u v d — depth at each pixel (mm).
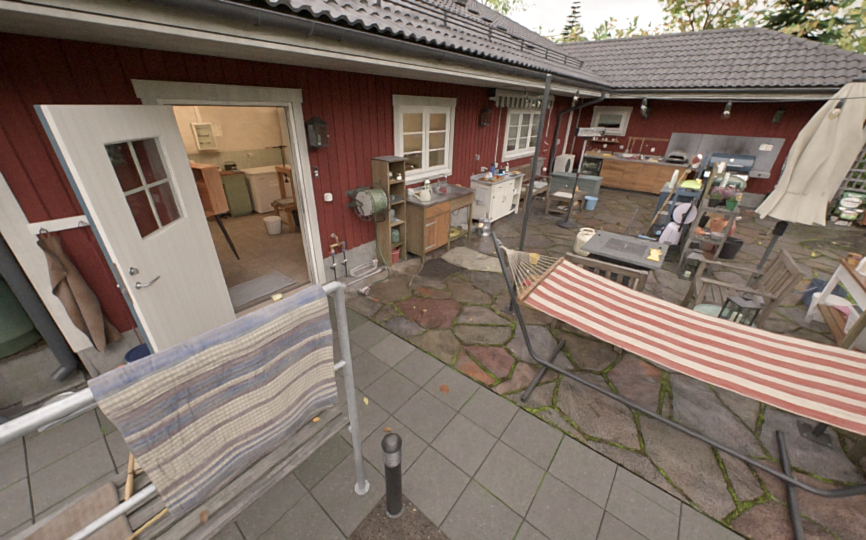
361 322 3457
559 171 8715
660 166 8550
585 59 9865
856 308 3051
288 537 1735
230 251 5004
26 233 2133
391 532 1768
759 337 2101
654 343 2035
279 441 1277
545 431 2343
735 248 5074
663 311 2359
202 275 2777
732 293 3385
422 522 1814
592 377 2830
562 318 2204
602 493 1972
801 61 6865
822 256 5400
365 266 4624
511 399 2594
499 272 4588
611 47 9868
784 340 2078
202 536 1275
